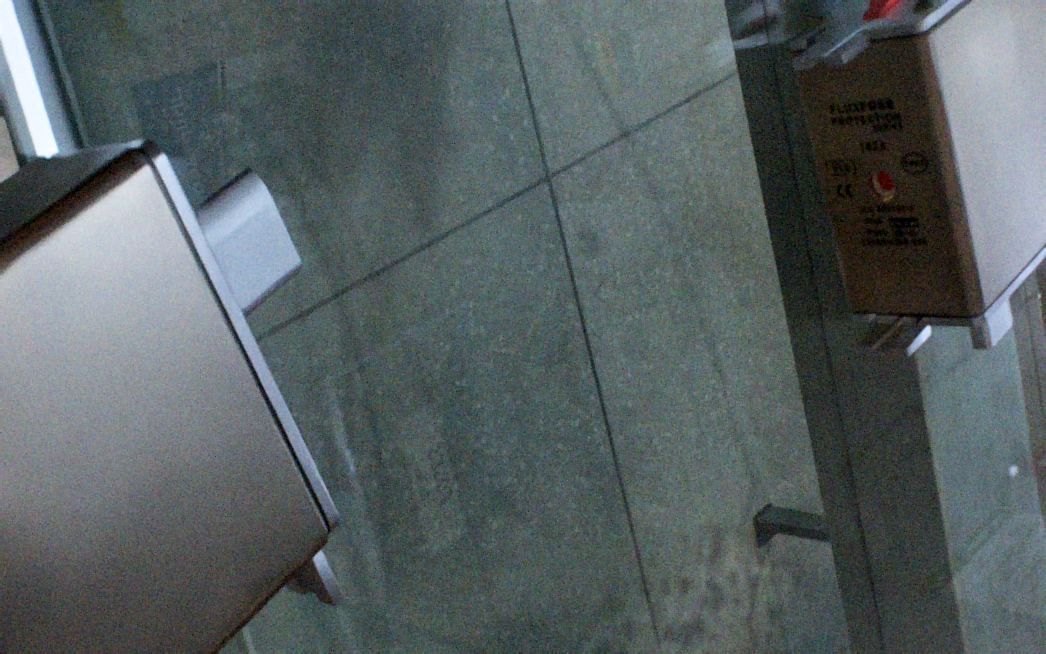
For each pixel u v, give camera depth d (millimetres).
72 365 133
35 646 131
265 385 148
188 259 141
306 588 171
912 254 250
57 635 133
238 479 145
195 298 141
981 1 242
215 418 143
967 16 239
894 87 238
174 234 140
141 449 138
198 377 142
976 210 243
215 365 143
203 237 142
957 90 238
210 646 144
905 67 235
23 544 130
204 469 143
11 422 129
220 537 144
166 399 140
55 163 149
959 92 238
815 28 252
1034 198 257
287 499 150
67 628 133
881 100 241
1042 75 257
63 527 133
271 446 148
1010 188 251
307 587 171
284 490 149
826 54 234
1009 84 249
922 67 233
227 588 145
